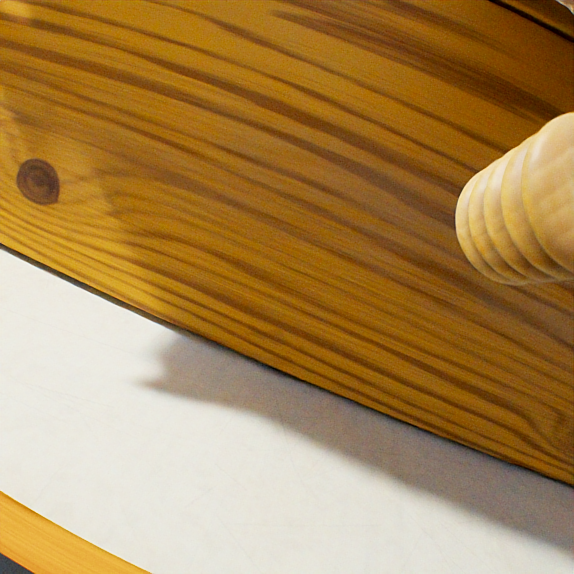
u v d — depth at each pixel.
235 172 0.149
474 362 0.155
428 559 0.111
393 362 0.161
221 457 0.122
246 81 0.139
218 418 0.137
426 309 0.153
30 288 0.162
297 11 0.129
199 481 0.111
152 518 0.095
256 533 0.102
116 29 0.139
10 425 0.101
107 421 0.117
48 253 0.173
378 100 0.134
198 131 0.147
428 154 0.136
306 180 0.146
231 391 0.153
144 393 0.135
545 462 0.163
